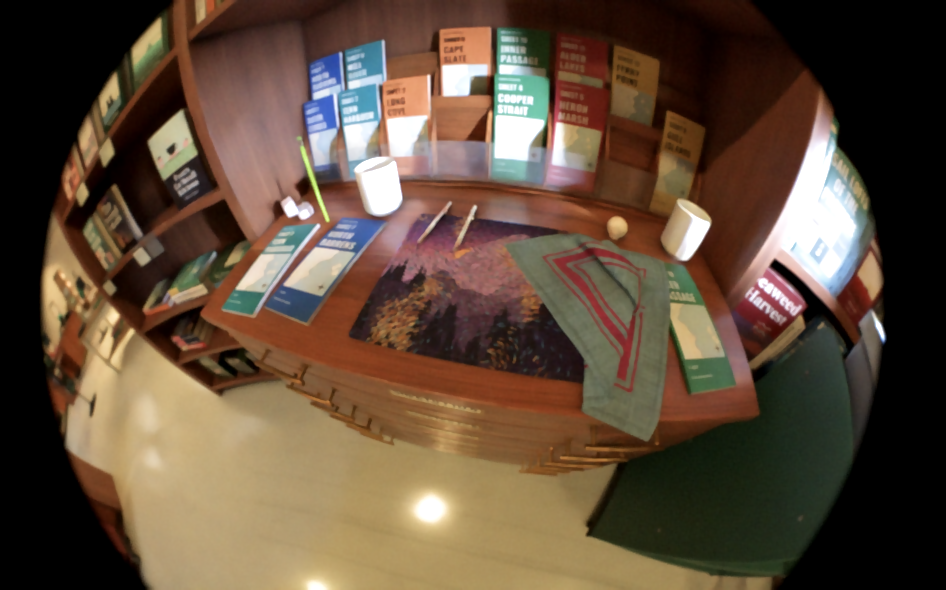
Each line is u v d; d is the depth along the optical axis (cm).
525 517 76.6
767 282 25.5
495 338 28.9
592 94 34.7
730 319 28.3
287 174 50.6
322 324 31.1
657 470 50.5
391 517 77.6
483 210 46.0
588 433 33.4
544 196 49.6
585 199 47.8
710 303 30.6
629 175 44.2
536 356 27.2
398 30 33.9
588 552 62.7
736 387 21.2
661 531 30.8
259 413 102.2
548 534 70.8
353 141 51.5
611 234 39.6
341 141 51.0
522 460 68.1
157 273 65.7
